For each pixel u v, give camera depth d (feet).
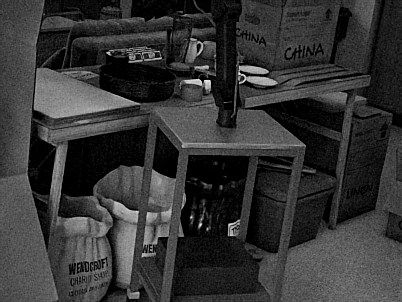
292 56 13.238
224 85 9.816
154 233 11.451
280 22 12.821
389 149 18.777
